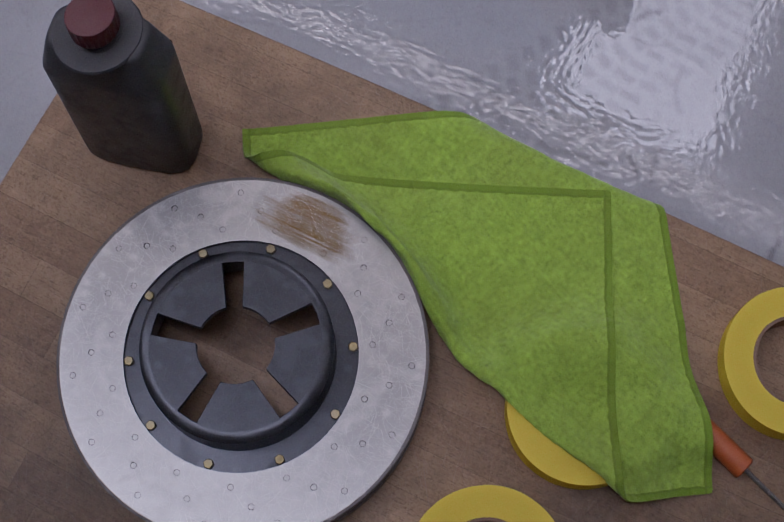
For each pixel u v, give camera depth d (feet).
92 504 3.311
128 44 3.051
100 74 3.100
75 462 3.353
